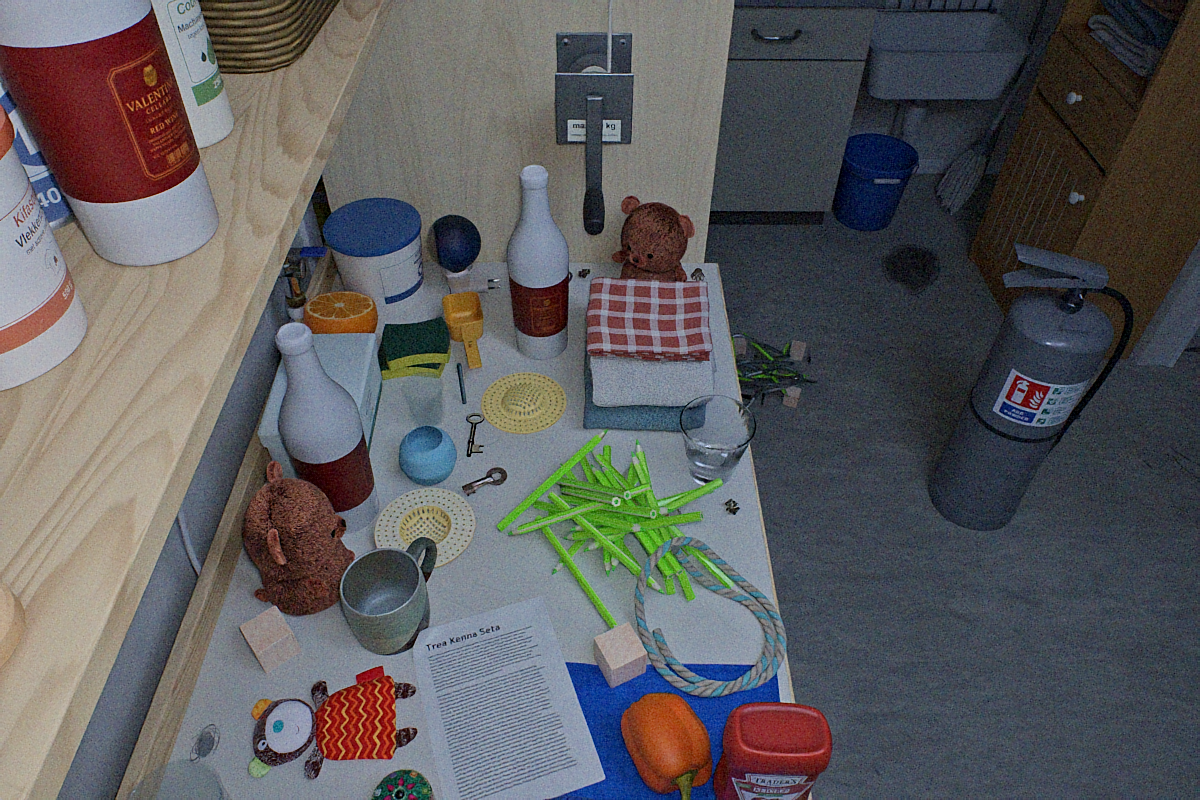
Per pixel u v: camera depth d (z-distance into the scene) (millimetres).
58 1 400
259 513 840
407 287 1265
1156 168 2116
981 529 2113
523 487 1056
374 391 1124
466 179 1279
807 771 671
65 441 412
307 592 893
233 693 864
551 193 1297
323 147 626
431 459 1020
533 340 1190
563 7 1104
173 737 823
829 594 1986
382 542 969
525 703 859
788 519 2137
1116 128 2100
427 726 843
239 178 581
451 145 1240
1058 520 2144
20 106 442
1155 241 2270
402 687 857
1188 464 2280
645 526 927
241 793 796
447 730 840
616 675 855
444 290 1330
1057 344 1710
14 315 414
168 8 541
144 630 896
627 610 936
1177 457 2297
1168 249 2288
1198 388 2487
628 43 1133
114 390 437
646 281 1161
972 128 3192
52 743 311
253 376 1186
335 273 1345
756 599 942
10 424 419
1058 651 1891
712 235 3005
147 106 454
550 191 1295
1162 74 1946
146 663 900
